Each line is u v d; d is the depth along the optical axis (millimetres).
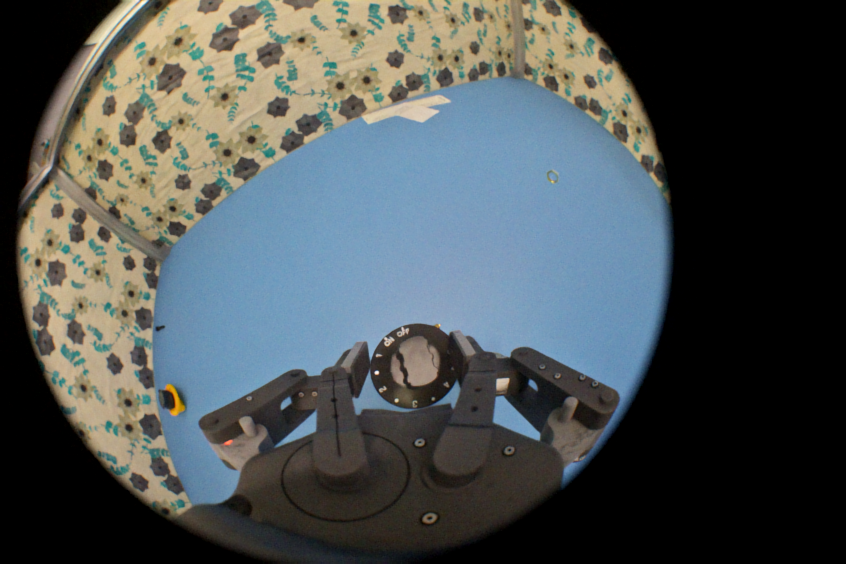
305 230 356
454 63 408
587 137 203
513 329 168
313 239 339
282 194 438
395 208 313
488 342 175
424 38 333
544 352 133
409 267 259
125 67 119
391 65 399
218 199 546
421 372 86
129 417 147
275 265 341
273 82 358
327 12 243
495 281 205
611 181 140
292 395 75
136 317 365
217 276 388
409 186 325
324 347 244
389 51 362
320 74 380
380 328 233
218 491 114
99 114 145
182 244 545
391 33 316
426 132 385
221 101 340
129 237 419
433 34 321
